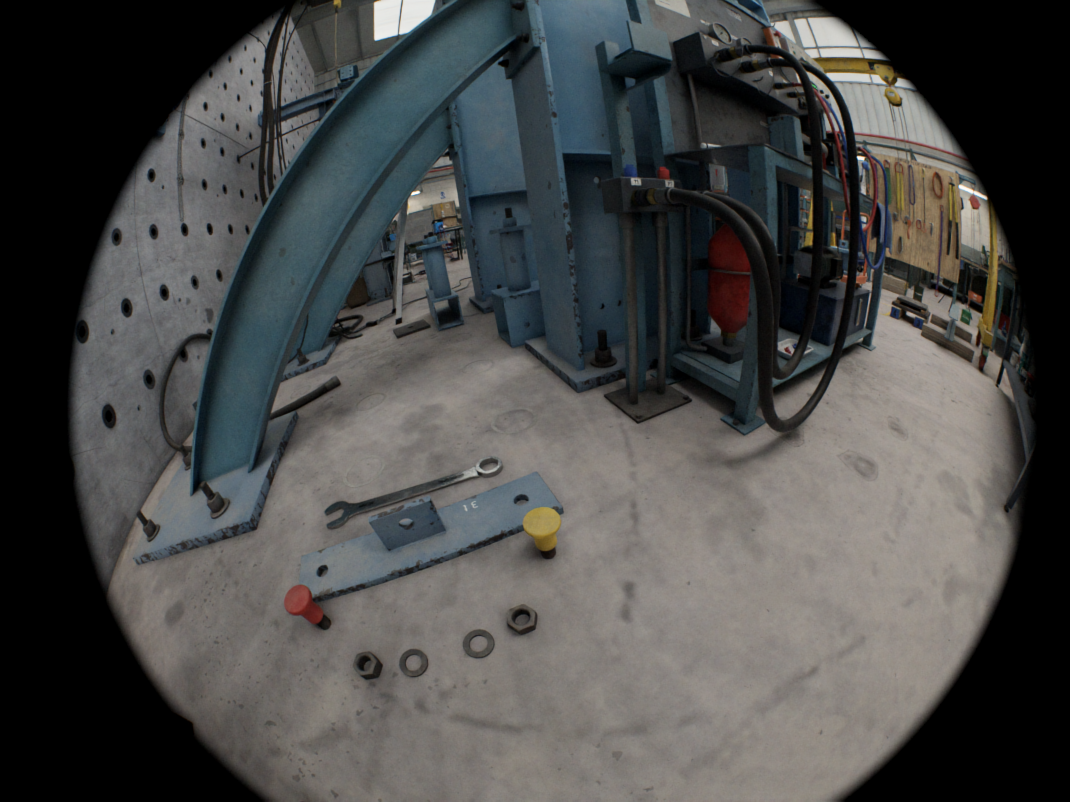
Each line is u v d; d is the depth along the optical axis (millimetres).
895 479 579
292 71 2775
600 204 1087
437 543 655
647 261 1274
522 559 630
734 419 893
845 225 3572
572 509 730
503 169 2105
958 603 231
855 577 426
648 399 1058
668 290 1003
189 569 535
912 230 1977
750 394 827
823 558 490
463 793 245
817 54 2712
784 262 1139
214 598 479
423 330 2135
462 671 433
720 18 525
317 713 322
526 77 757
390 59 552
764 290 484
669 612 491
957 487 455
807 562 496
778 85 606
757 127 826
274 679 354
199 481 838
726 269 876
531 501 738
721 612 467
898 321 1613
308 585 549
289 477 917
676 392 1074
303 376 1796
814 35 2282
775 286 553
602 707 367
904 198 1869
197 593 474
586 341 1331
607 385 1186
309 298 823
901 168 1673
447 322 2145
